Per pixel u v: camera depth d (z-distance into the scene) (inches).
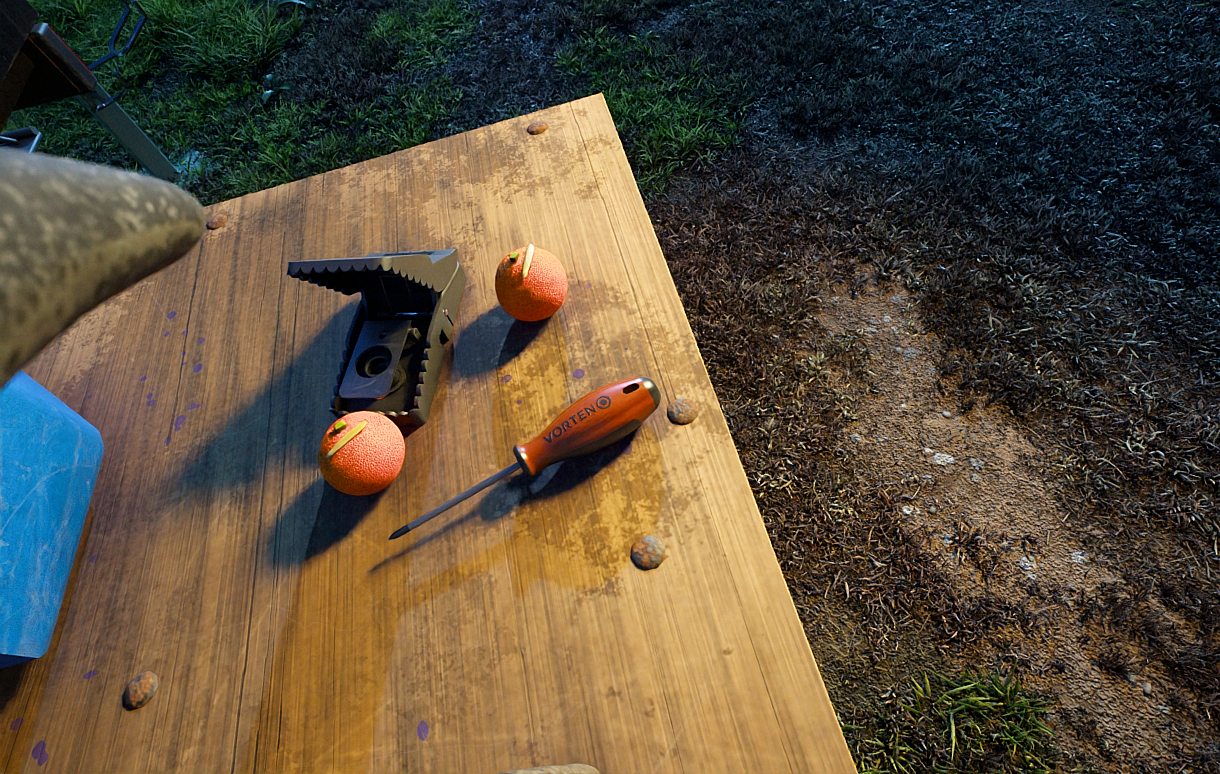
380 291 14.48
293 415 14.02
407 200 17.32
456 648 10.74
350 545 12.10
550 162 17.14
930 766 27.42
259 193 18.66
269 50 71.89
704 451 11.91
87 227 2.13
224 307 16.28
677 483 11.66
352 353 13.95
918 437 35.20
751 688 9.69
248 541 12.52
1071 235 40.14
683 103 53.67
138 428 14.58
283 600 11.73
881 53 53.21
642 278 14.41
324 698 10.67
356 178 18.25
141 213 2.43
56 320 1.99
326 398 14.11
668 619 10.43
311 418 13.89
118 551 12.90
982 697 28.26
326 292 15.93
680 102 53.66
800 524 33.71
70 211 2.08
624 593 10.77
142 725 10.96
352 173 18.41
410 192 17.48
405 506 12.35
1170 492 31.60
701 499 11.42
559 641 10.53
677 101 53.87
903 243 42.49
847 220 44.30
